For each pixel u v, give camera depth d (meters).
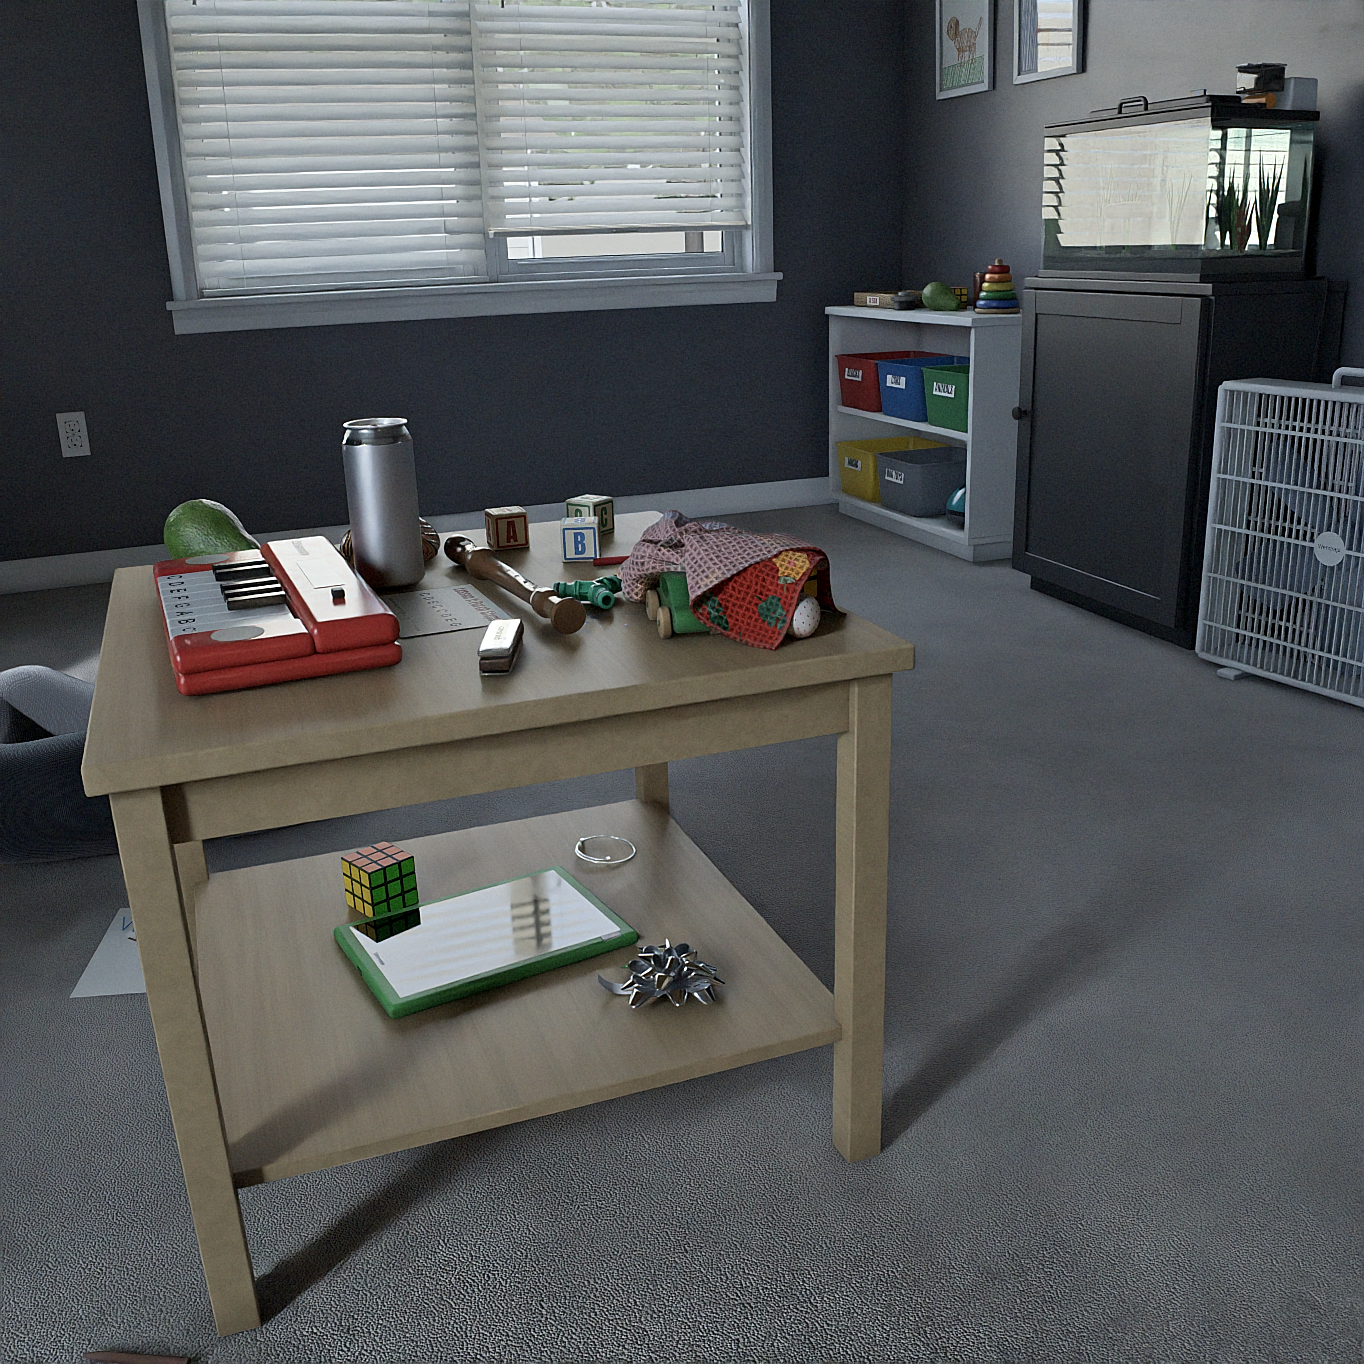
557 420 3.837
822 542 3.682
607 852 1.527
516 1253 1.108
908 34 3.849
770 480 4.135
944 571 3.325
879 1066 1.183
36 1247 1.120
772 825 1.916
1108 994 1.460
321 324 3.520
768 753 2.185
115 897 1.755
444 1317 1.040
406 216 3.547
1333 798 1.938
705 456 4.034
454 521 3.803
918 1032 1.404
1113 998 1.452
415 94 3.471
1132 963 1.520
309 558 1.201
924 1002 1.459
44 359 3.309
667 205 3.796
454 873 1.486
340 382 3.590
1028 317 2.905
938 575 3.288
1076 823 1.888
